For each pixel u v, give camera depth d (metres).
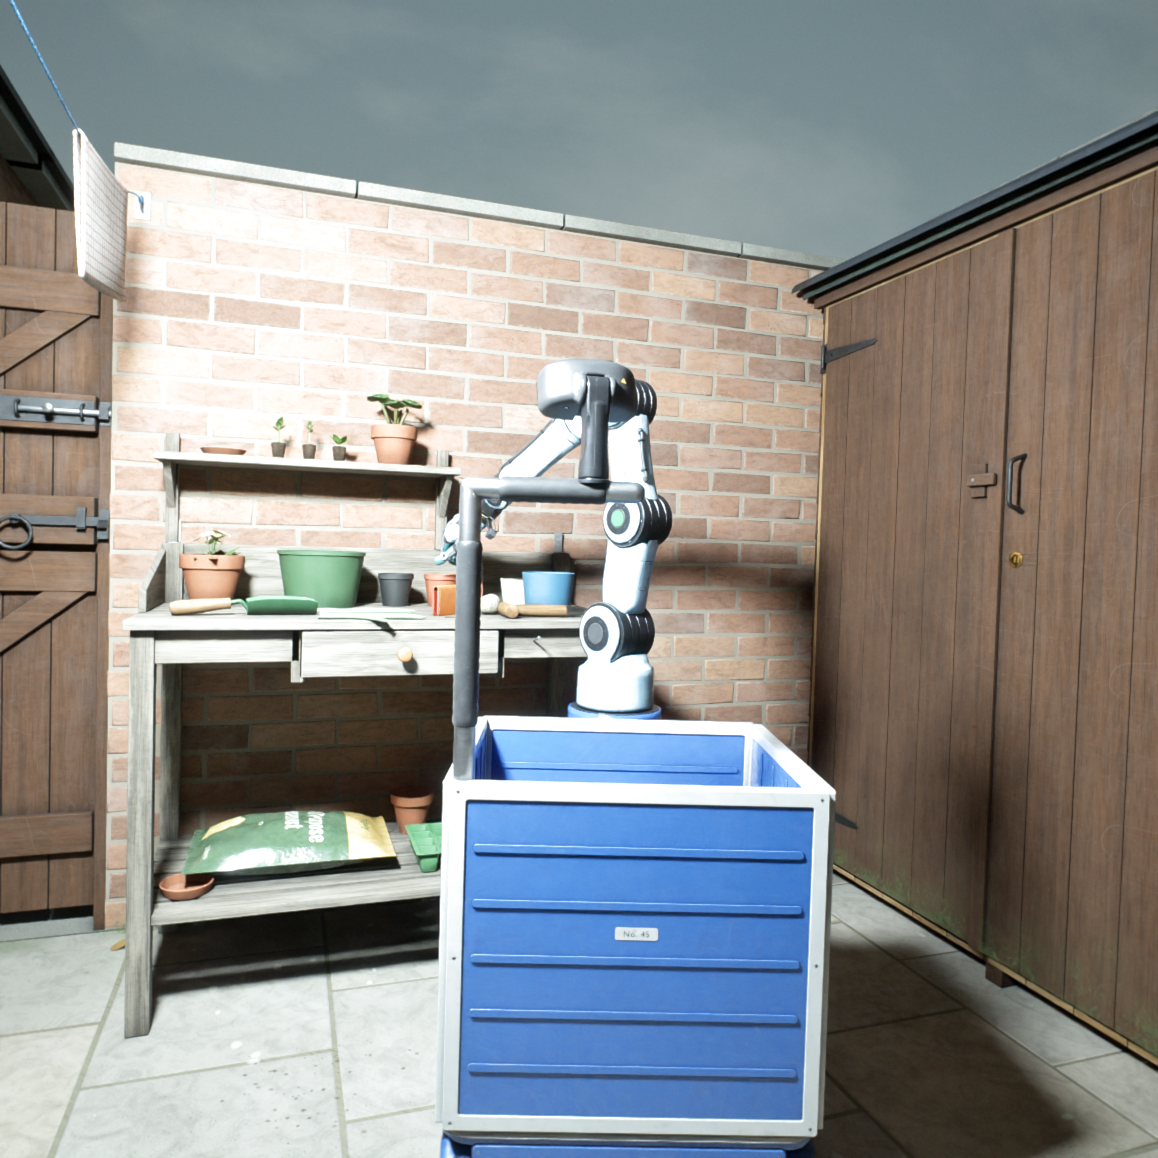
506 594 2.345
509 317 2.471
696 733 1.673
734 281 2.704
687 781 1.678
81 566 2.167
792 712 2.827
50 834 2.167
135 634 1.704
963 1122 1.546
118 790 2.190
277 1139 1.453
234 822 2.075
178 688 2.173
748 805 1.213
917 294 2.307
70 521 2.126
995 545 2.021
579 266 2.534
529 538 2.517
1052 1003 1.968
